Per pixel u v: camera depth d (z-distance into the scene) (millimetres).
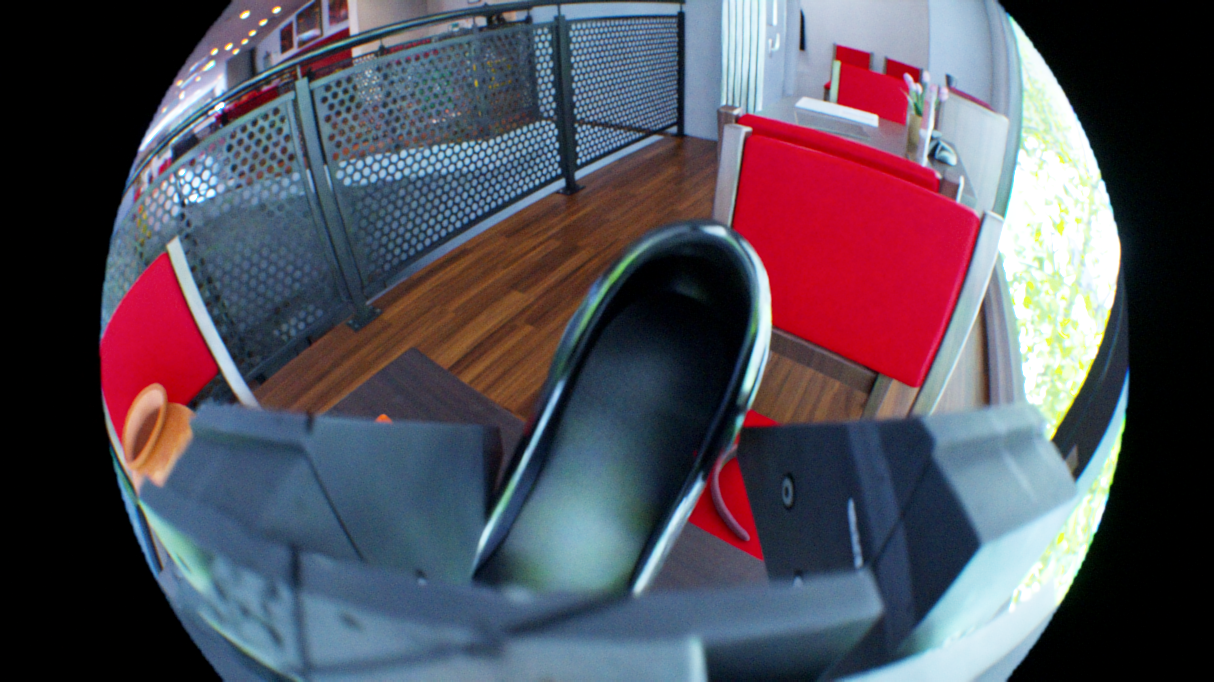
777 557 95
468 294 1896
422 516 77
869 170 519
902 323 564
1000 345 1438
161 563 722
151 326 492
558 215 2412
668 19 2962
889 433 54
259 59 8442
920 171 554
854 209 548
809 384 1459
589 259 2061
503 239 2240
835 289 611
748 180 626
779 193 606
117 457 715
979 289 475
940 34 1881
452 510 92
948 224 471
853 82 1735
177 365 560
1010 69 1375
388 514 64
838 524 67
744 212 651
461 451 101
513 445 400
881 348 597
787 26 2531
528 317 1764
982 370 1453
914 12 2808
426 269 2069
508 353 1616
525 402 1444
